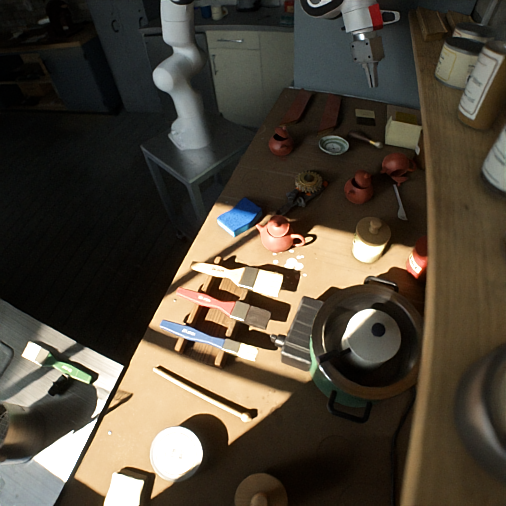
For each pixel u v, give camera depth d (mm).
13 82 2961
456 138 380
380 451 464
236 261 728
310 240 748
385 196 818
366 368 472
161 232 1983
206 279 665
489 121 373
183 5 812
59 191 2336
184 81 1012
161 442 467
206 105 2459
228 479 458
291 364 547
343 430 494
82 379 554
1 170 2655
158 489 450
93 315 1647
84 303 1697
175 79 974
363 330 461
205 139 1256
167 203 1609
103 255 1900
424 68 520
